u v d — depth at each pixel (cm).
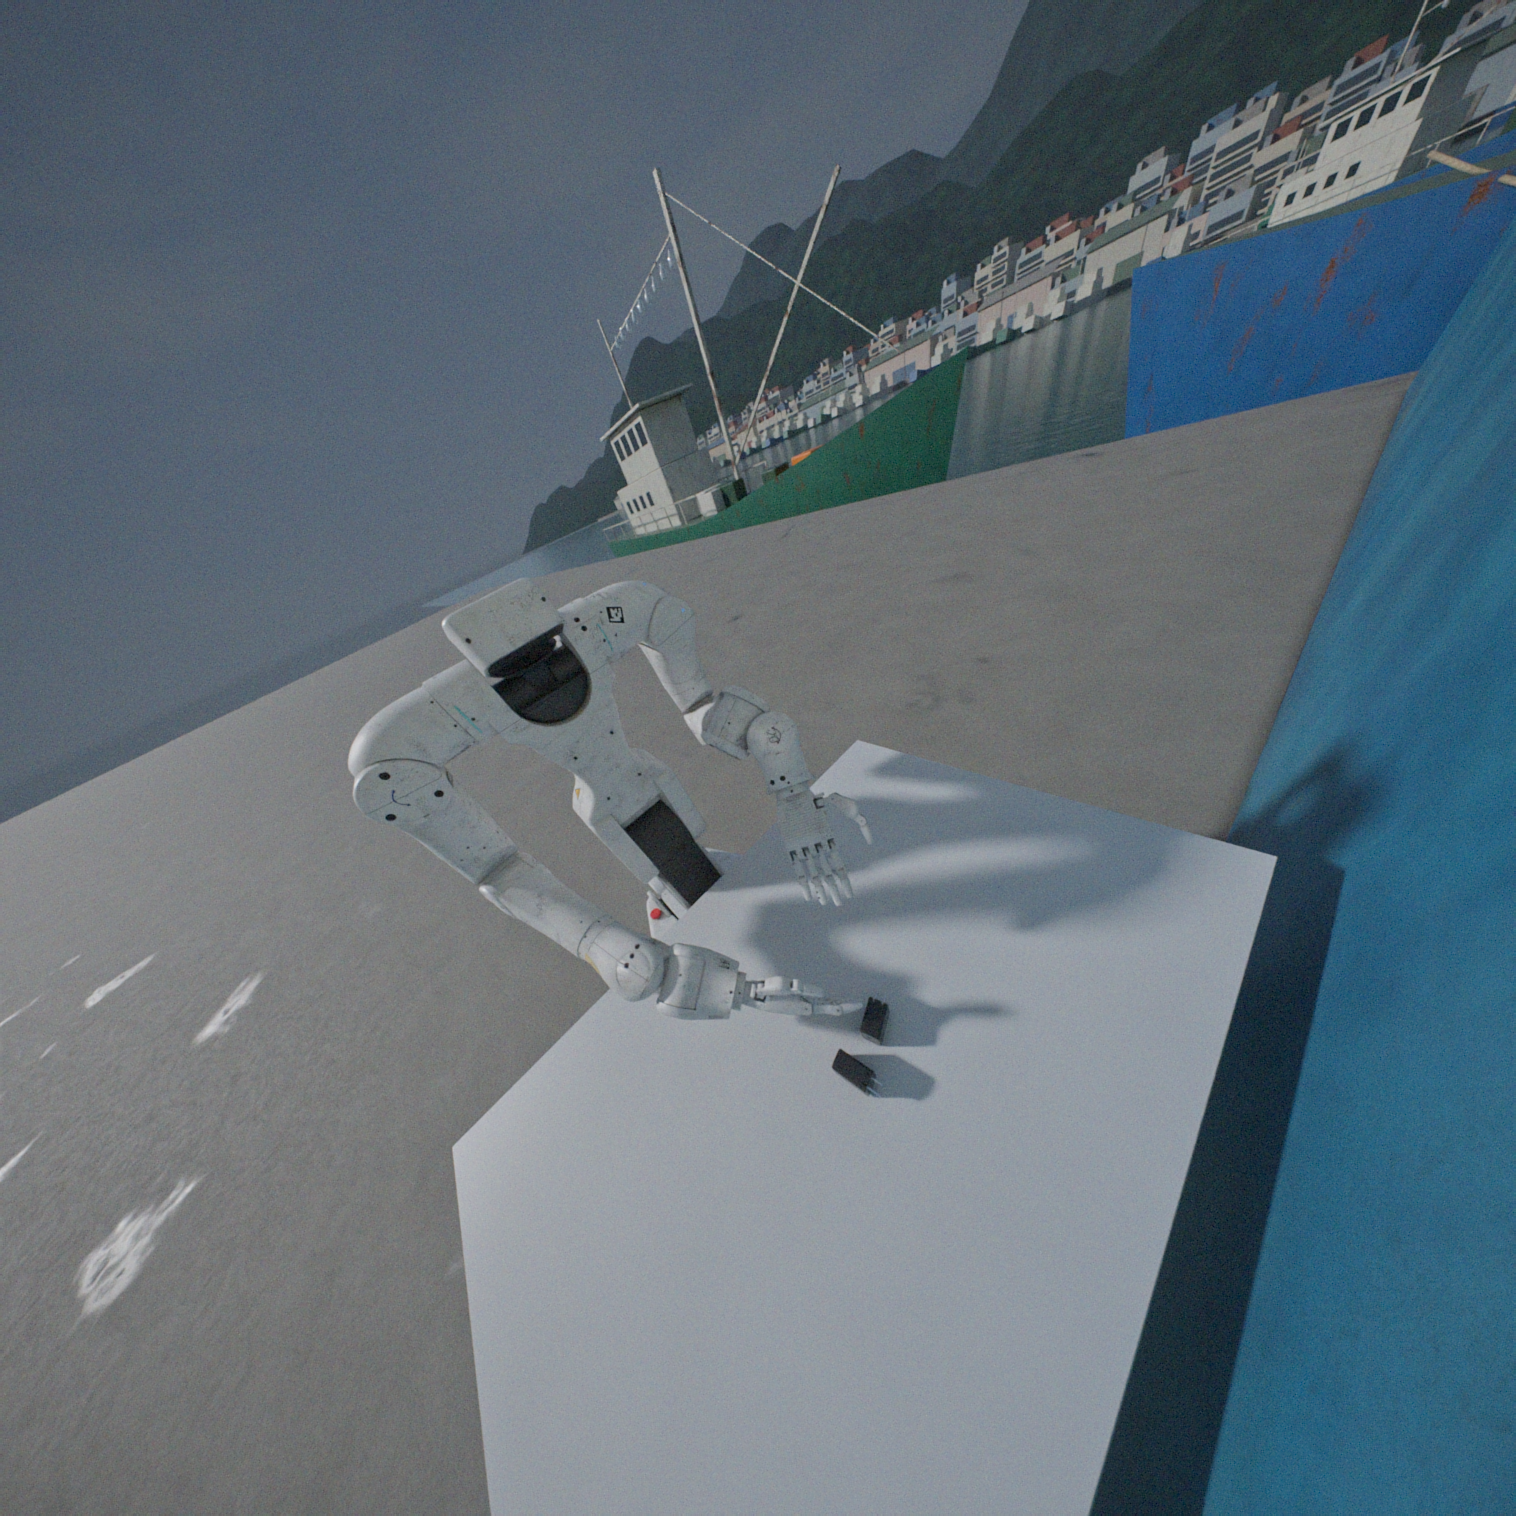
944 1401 34.5
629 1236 49.2
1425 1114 30.5
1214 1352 36.6
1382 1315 26.6
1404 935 41.1
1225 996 46.8
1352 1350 27.2
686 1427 37.9
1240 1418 31.6
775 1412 36.9
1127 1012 48.7
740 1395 38.2
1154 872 58.8
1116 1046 46.9
